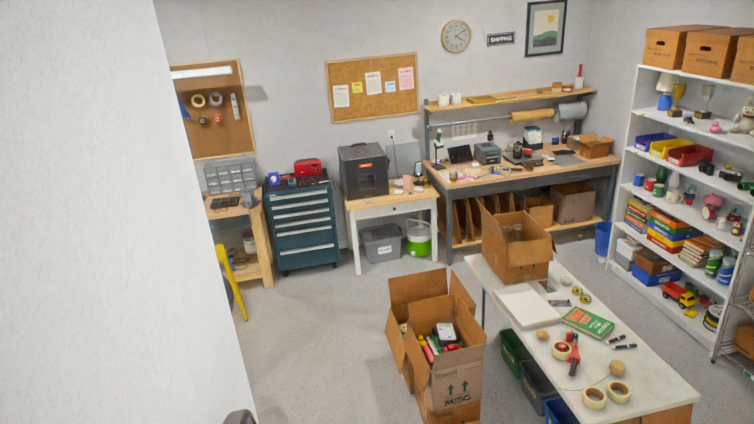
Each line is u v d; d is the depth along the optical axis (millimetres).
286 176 4551
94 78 377
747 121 3008
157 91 553
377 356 3604
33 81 285
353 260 4910
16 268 242
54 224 285
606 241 4546
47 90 300
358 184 4414
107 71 407
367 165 4356
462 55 4594
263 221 4753
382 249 4759
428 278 3498
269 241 4855
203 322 603
